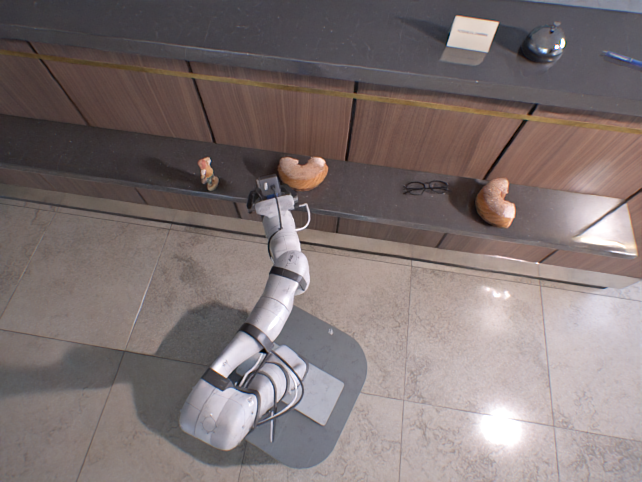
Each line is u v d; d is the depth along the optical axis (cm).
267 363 89.1
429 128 102.8
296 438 125.1
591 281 166.8
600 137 96.1
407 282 180.3
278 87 98.5
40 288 177.9
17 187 176.6
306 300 176.2
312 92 98.1
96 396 157.9
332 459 148.7
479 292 178.4
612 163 103.3
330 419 127.6
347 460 148.5
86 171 118.2
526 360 165.2
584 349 167.4
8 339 167.7
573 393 159.6
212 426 60.9
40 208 196.5
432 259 173.0
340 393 131.1
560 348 167.5
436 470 147.3
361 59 84.4
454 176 118.3
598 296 177.9
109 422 153.8
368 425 153.9
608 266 153.3
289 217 92.0
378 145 112.1
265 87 99.4
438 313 174.0
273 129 113.3
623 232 110.2
